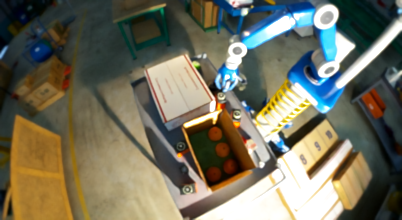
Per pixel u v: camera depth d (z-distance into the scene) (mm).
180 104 764
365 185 1045
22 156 755
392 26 263
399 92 1191
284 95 1037
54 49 2422
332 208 1077
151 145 788
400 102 1098
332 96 626
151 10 1643
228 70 623
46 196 865
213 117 714
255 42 489
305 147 1504
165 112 742
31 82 1438
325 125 1636
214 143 775
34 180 802
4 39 2827
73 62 2185
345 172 1133
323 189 1177
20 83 1272
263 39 473
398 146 1381
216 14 2330
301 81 662
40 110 1682
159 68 869
